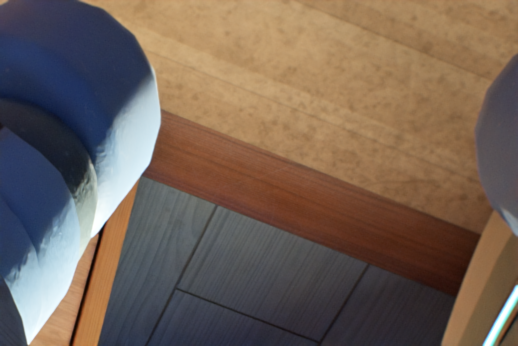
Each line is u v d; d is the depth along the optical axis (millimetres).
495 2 1223
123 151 151
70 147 143
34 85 146
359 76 1287
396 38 1258
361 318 1454
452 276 1402
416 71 1275
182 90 1322
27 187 130
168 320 1493
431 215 1368
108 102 149
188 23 1278
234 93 1316
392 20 1248
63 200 135
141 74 160
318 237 1397
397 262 1401
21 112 142
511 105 157
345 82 1292
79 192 142
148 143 161
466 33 1245
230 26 1274
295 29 1267
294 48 1279
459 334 295
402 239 1383
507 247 270
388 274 1414
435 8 1235
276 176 1361
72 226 136
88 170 145
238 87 1312
